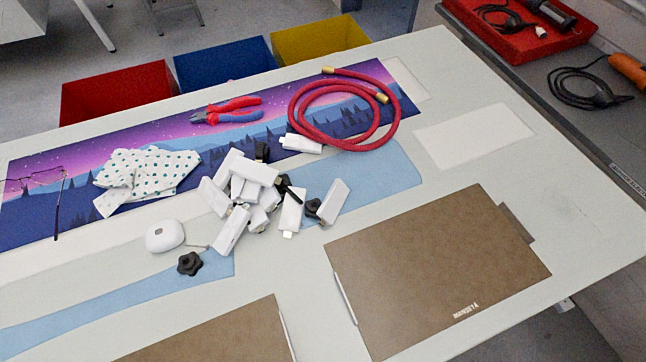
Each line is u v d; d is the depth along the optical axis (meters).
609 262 0.500
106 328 0.454
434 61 0.775
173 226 0.509
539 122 0.663
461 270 0.492
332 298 0.474
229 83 0.738
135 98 1.286
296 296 0.476
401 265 0.497
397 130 0.654
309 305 0.469
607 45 0.873
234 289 0.482
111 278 0.493
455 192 0.569
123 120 0.677
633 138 0.714
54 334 0.450
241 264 0.503
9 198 0.570
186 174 0.585
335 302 0.471
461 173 0.595
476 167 0.602
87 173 0.598
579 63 0.859
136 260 0.508
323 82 0.715
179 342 0.441
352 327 0.452
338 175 0.594
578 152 0.619
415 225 0.534
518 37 0.919
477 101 0.699
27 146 0.640
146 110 0.692
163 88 1.299
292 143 0.618
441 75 0.747
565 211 0.549
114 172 0.597
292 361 0.427
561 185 0.578
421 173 0.595
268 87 0.729
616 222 0.537
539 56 0.860
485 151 0.622
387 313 0.459
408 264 0.498
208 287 0.484
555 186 0.577
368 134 0.627
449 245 0.514
